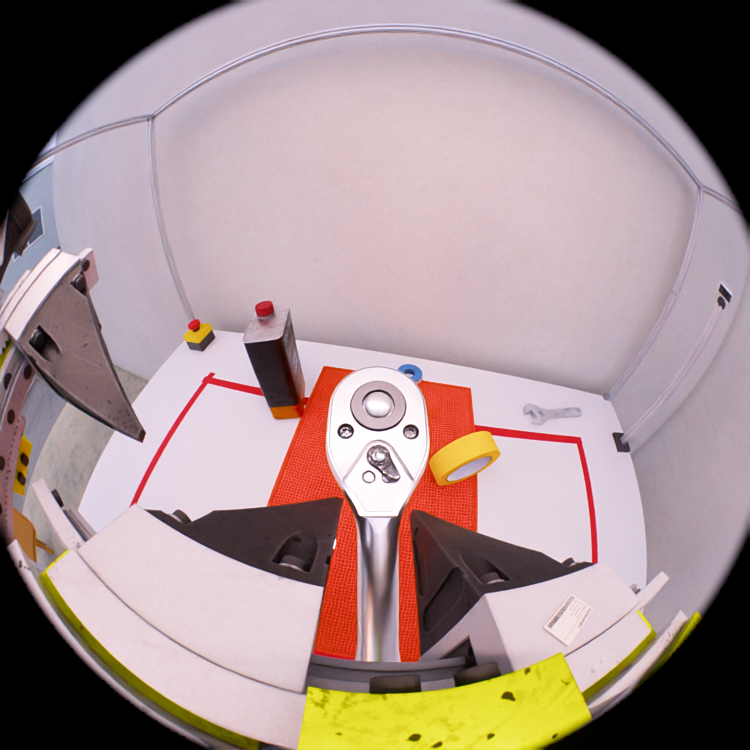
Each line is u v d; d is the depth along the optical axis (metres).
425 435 0.092
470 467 0.386
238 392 0.512
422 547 0.069
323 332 0.695
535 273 0.427
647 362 0.436
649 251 0.250
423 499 0.371
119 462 0.339
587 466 0.394
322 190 0.407
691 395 0.384
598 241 0.314
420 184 0.366
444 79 0.179
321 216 0.453
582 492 0.354
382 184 0.381
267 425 0.459
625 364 0.479
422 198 0.387
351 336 0.683
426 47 0.117
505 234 0.392
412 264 0.497
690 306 0.241
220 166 0.361
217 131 0.282
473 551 0.054
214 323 0.769
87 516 0.213
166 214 0.458
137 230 0.495
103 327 1.083
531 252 0.398
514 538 0.314
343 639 0.208
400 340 0.655
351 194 0.407
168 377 0.532
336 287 0.580
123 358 1.317
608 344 0.466
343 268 0.539
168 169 0.340
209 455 0.399
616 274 0.339
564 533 0.303
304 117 0.279
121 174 0.295
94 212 0.385
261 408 0.486
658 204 0.155
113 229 0.478
